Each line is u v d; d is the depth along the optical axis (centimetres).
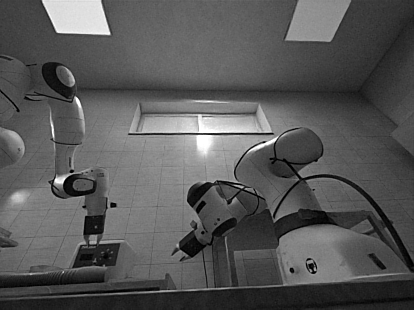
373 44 231.5
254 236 97.9
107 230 128.8
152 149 182.2
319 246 29.7
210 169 168.6
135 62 232.5
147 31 208.4
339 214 83.1
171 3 191.1
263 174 48.3
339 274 26.1
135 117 223.0
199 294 15.7
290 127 214.8
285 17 205.4
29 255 116.6
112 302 14.6
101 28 200.5
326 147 194.7
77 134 72.2
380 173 174.0
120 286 54.0
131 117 214.7
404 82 219.7
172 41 217.2
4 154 43.9
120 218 134.9
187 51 226.1
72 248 120.3
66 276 58.5
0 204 138.1
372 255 25.9
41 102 228.4
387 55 238.2
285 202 41.2
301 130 49.2
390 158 187.8
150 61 232.6
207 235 62.4
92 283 54.3
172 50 224.4
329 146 196.0
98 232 75.4
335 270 26.8
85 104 229.5
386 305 17.1
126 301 14.7
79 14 190.5
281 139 50.6
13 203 139.0
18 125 197.3
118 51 222.1
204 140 194.0
